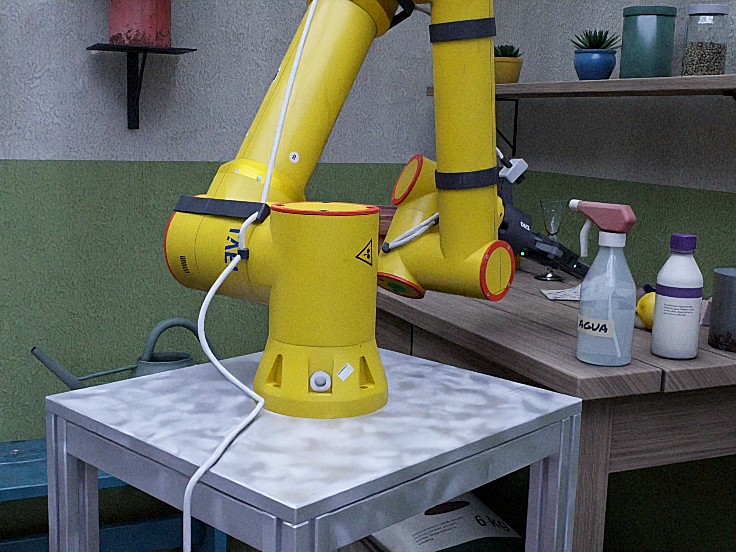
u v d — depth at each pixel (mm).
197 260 1059
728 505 1679
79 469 1016
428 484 872
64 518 1007
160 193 2135
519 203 2261
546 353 1277
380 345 1785
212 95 2147
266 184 1014
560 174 2104
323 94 1119
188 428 921
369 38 1170
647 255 1850
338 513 784
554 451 1035
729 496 1675
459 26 1114
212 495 821
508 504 2358
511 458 971
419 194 1281
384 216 1896
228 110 2167
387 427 942
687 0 1724
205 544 2115
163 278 2170
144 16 1901
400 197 1296
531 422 987
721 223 1668
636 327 1467
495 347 1338
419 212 1275
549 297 1670
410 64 2332
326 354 968
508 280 1228
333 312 963
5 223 2013
